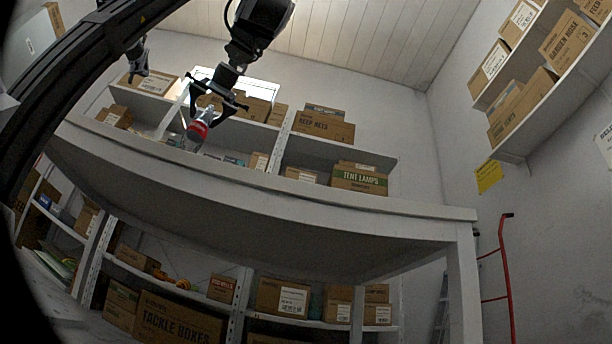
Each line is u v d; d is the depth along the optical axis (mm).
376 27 2820
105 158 315
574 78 968
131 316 728
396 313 1548
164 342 688
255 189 395
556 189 1160
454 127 2542
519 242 1311
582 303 711
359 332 847
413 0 2527
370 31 2864
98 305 687
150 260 997
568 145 1145
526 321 981
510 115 1399
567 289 838
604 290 630
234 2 2572
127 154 341
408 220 438
